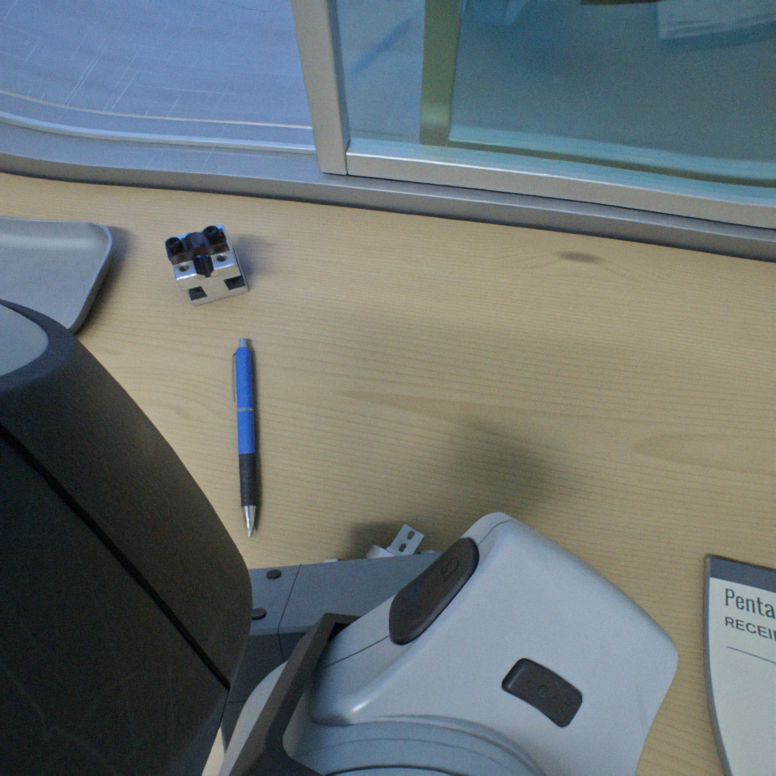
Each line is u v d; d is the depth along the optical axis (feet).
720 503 0.958
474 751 0.336
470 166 1.170
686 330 1.137
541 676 0.370
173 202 1.323
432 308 1.165
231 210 1.307
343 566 0.687
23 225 1.220
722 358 1.104
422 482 0.979
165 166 1.297
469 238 1.261
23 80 1.451
